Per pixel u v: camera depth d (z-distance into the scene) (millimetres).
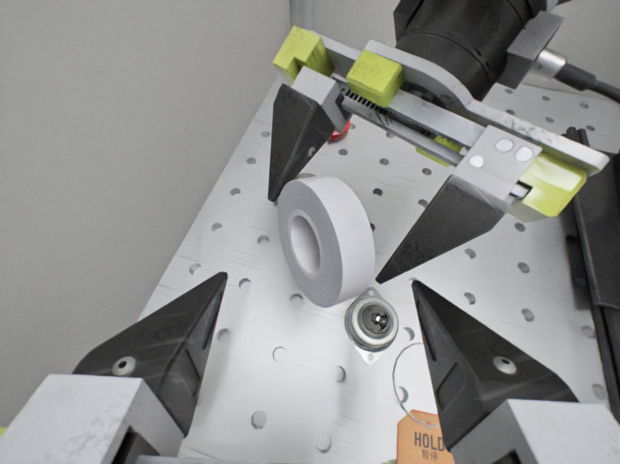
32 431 56
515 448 61
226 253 288
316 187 130
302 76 150
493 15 116
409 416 222
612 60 377
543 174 119
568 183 116
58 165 152
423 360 243
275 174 160
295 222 161
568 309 266
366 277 132
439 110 130
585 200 296
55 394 61
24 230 144
